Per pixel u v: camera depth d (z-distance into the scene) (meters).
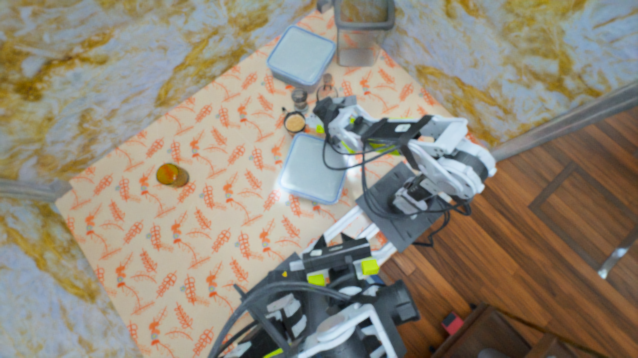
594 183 1.537
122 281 0.761
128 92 0.733
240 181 0.828
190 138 0.866
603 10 0.423
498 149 0.758
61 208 0.815
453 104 0.833
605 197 1.519
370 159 0.413
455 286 1.414
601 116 0.493
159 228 0.796
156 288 0.755
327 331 0.287
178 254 0.777
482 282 1.416
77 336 0.606
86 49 0.582
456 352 1.132
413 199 0.561
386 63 0.923
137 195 0.822
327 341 0.282
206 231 0.792
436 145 0.347
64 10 0.506
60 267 0.688
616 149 1.586
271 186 0.822
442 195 0.777
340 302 0.375
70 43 0.554
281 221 0.795
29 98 0.583
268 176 0.830
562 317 1.369
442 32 0.691
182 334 0.725
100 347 0.633
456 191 0.385
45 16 0.495
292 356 0.271
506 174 1.558
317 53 0.852
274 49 0.855
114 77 0.673
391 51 0.905
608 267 1.425
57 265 0.685
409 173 0.788
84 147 0.777
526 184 1.542
